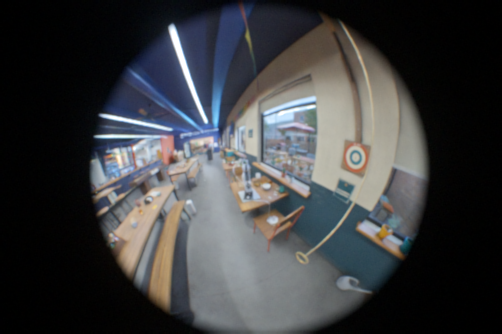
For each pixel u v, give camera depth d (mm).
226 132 6417
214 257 689
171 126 3089
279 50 420
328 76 296
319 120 638
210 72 821
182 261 399
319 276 323
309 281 311
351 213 419
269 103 1332
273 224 980
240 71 1036
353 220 381
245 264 678
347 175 490
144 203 442
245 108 2242
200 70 639
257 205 956
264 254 852
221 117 5098
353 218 387
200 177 3305
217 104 2476
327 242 604
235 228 1314
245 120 2522
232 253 829
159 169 2285
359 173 367
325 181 723
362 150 317
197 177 3288
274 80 936
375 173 231
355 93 183
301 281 348
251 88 1675
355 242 274
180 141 7238
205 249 771
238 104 2827
